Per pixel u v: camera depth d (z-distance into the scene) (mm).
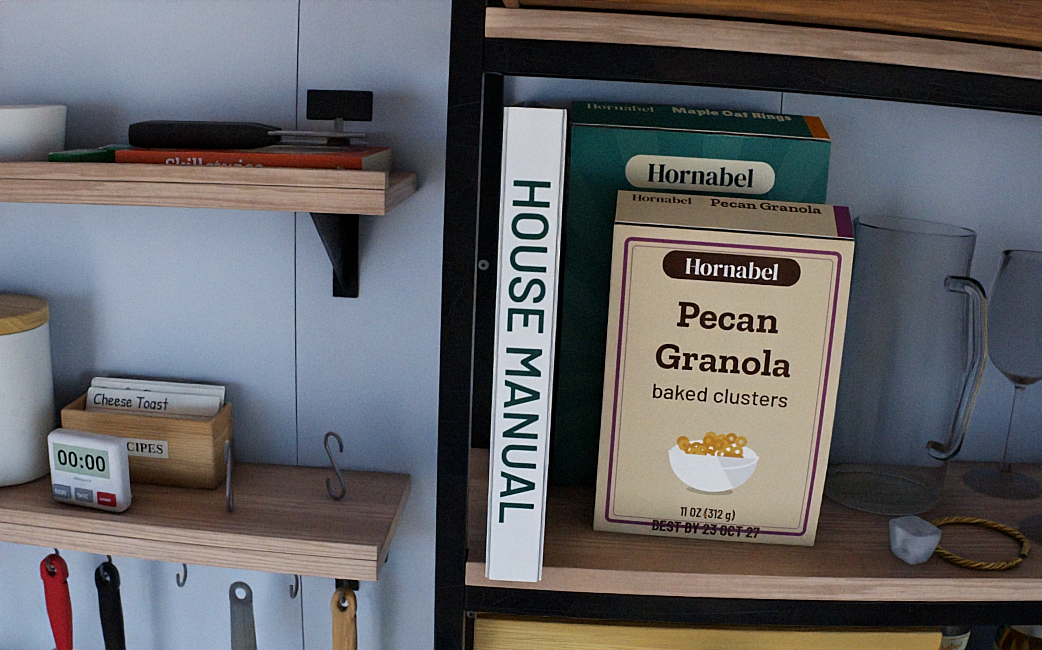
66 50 826
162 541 733
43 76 832
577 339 764
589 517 733
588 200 740
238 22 816
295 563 731
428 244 851
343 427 892
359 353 876
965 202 822
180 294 871
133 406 861
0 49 828
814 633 703
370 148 799
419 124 829
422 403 883
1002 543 698
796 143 729
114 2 816
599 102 759
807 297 655
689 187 737
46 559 858
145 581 938
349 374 880
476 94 587
